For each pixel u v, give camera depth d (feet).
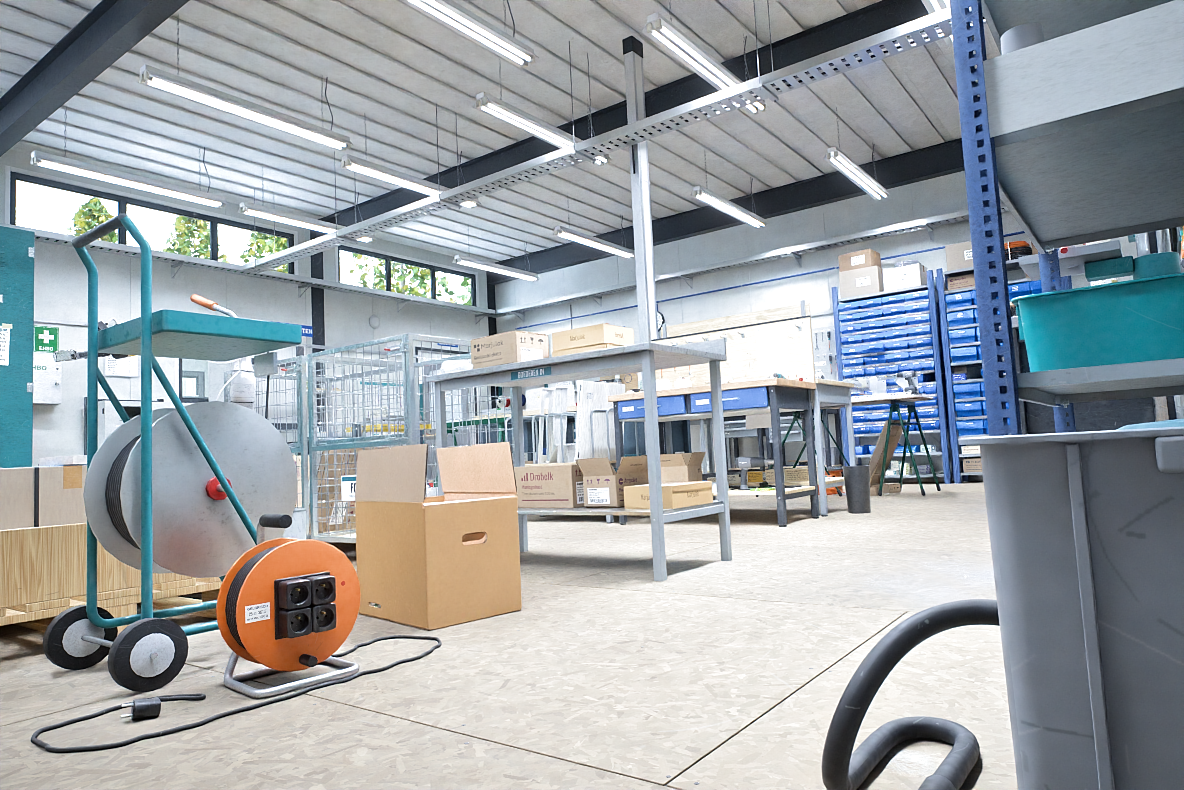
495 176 20.308
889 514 15.557
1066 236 6.334
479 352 11.509
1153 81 3.638
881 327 26.635
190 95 17.115
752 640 5.870
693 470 16.278
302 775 3.698
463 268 38.370
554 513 9.825
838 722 2.941
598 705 4.518
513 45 15.927
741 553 10.825
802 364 15.909
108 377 24.965
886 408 26.418
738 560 10.154
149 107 21.149
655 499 8.876
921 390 25.720
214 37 17.937
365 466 7.732
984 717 4.011
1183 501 1.222
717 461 10.276
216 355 6.842
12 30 17.427
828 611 6.760
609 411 17.983
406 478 7.118
